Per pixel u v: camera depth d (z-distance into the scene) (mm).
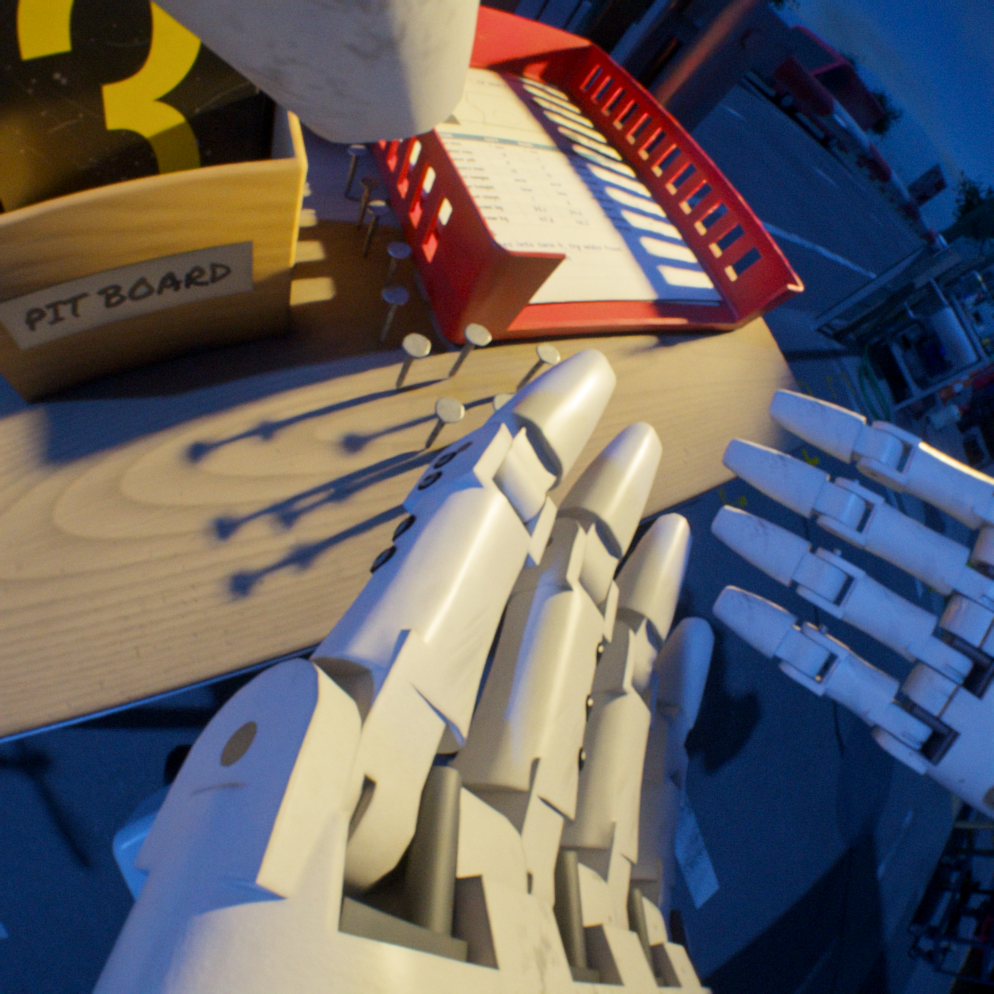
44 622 100
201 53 80
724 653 1238
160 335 130
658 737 75
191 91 90
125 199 76
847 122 650
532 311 227
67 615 105
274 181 100
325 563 154
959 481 86
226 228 106
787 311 2232
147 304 114
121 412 133
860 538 102
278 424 160
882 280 1873
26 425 111
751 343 328
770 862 1080
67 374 116
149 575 124
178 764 516
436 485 54
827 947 1060
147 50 69
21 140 64
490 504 51
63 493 115
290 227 119
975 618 75
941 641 84
